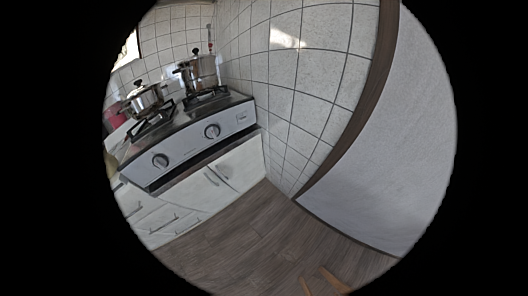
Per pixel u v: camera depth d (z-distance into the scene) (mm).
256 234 458
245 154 441
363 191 183
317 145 254
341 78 136
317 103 199
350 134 164
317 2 67
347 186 225
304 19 107
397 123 86
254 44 228
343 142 184
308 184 372
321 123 215
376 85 92
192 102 328
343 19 68
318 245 369
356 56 96
